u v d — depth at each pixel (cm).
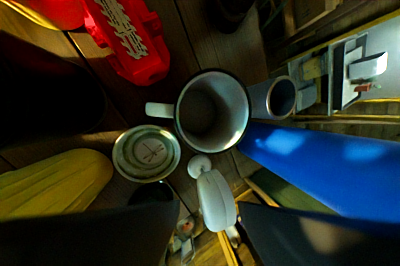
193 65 14.8
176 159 14.6
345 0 62.2
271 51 109.7
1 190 5.9
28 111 5.8
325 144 8.1
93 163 11.3
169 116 8.4
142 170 14.4
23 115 5.7
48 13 8.4
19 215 5.7
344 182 6.5
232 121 12.3
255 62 17.8
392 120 68.0
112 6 7.8
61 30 10.1
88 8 7.6
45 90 6.5
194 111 15.8
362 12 79.5
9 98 5.0
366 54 85.5
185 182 18.3
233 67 16.7
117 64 10.2
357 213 6.1
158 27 10.2
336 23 92.6
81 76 9.6
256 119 20.4
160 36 11.0
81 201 9.2
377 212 5.4
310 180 8.3
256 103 12.0
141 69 9.2
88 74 10.9
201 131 16.9
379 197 5.3
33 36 9.7
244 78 17.7
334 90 88.8
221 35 15.1
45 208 6.7
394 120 67.3
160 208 5.1
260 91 11.5
